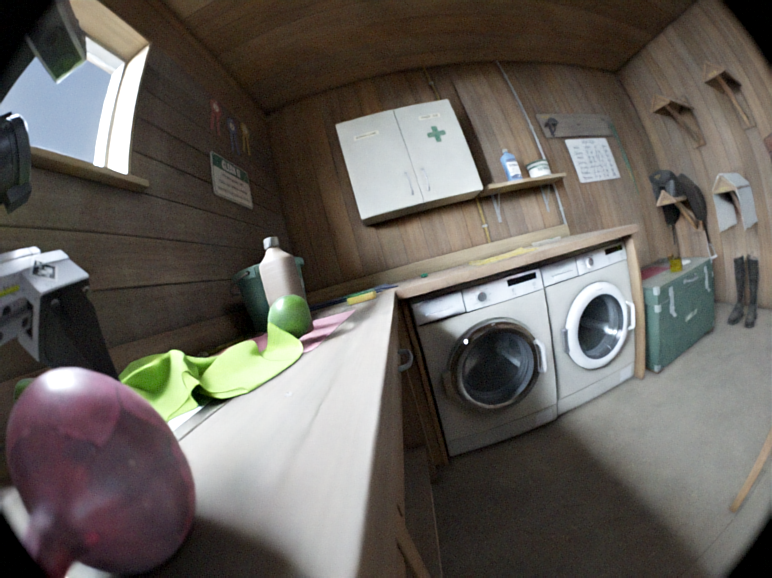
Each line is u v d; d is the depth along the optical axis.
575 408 1.154
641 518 0.381
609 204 1.595
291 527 0.062
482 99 1.576
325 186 1.671
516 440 1.124
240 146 1.200
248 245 1.143
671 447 0.548
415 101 1.599
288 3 0.742
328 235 1.695
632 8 0.556
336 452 0.107
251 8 0.687
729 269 0.974
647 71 1.069
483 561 0.538
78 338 0.064
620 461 0.672
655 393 0.889
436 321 1.112
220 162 0.973
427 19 1.059
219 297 0.845
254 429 0.143
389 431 0.145
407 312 1.069
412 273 1.674
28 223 0.168
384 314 0.496
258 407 0.180
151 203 0.562
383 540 0.069
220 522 0.062
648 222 1.581
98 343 0.076
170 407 0.199
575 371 1.125
